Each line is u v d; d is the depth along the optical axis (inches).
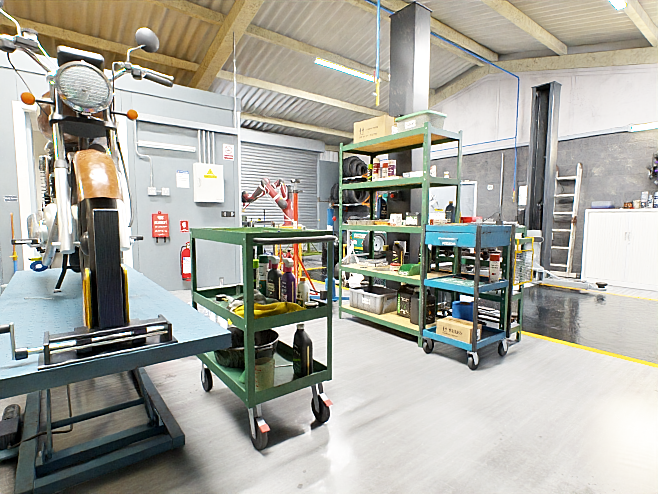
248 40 216.46
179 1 177.05
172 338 44.33
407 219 107.41
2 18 171.60
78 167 42.56
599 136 214.37
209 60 208.72
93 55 54.44
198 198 179.33
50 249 58.63
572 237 220.70
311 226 383.83
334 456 56.09
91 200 41.49
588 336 113.08
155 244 172.95
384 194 345.18
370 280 140.93
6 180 138.76
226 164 191.48
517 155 252.36
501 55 261.85
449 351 100.06
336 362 92.24
